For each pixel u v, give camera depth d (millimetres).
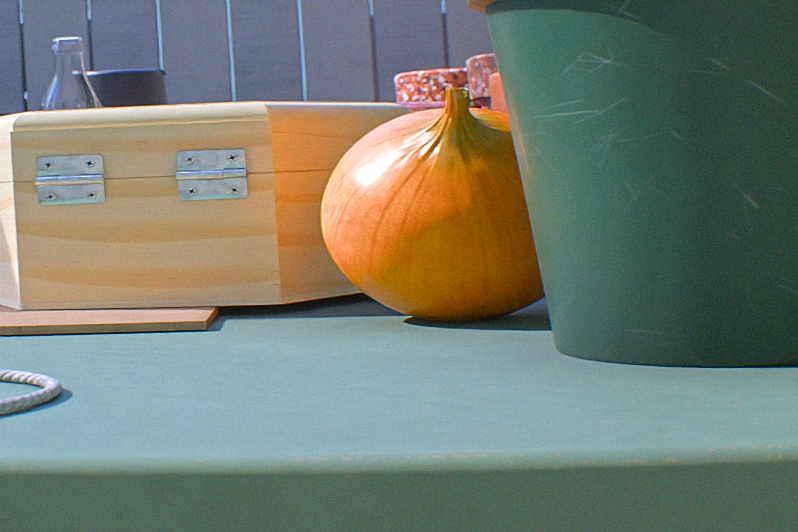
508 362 383
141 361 419
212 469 275
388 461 270
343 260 484
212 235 536
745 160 341
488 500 265
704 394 315
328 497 271
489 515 265
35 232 549
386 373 374
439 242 458
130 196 541
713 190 345
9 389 374
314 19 3290
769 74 336
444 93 1299
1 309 558
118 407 339
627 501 260
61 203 545
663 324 357
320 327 486
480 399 327
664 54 344
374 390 348
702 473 258
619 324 366
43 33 3407
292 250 537
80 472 280
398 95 1354
